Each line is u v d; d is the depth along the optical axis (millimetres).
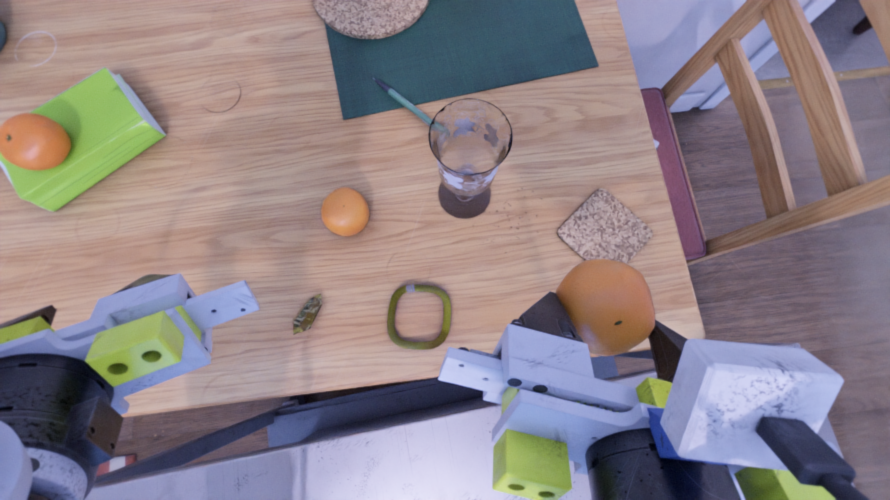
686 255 782
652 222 509
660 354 235
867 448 1126
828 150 567
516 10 581
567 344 186
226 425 1148
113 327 197
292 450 434
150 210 516
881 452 1123
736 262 1250
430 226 509
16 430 143
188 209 516
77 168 493
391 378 467
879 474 1110
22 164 452
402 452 433
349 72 558
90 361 167
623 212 506
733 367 105
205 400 462
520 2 584
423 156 531
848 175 540
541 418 162
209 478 428
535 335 185
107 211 516
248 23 581
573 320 231
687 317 481
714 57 745
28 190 478
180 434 1144
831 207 558
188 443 653
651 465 146
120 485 427
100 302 208
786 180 636
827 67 568
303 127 542
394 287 491
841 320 1207
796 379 104
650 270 494
